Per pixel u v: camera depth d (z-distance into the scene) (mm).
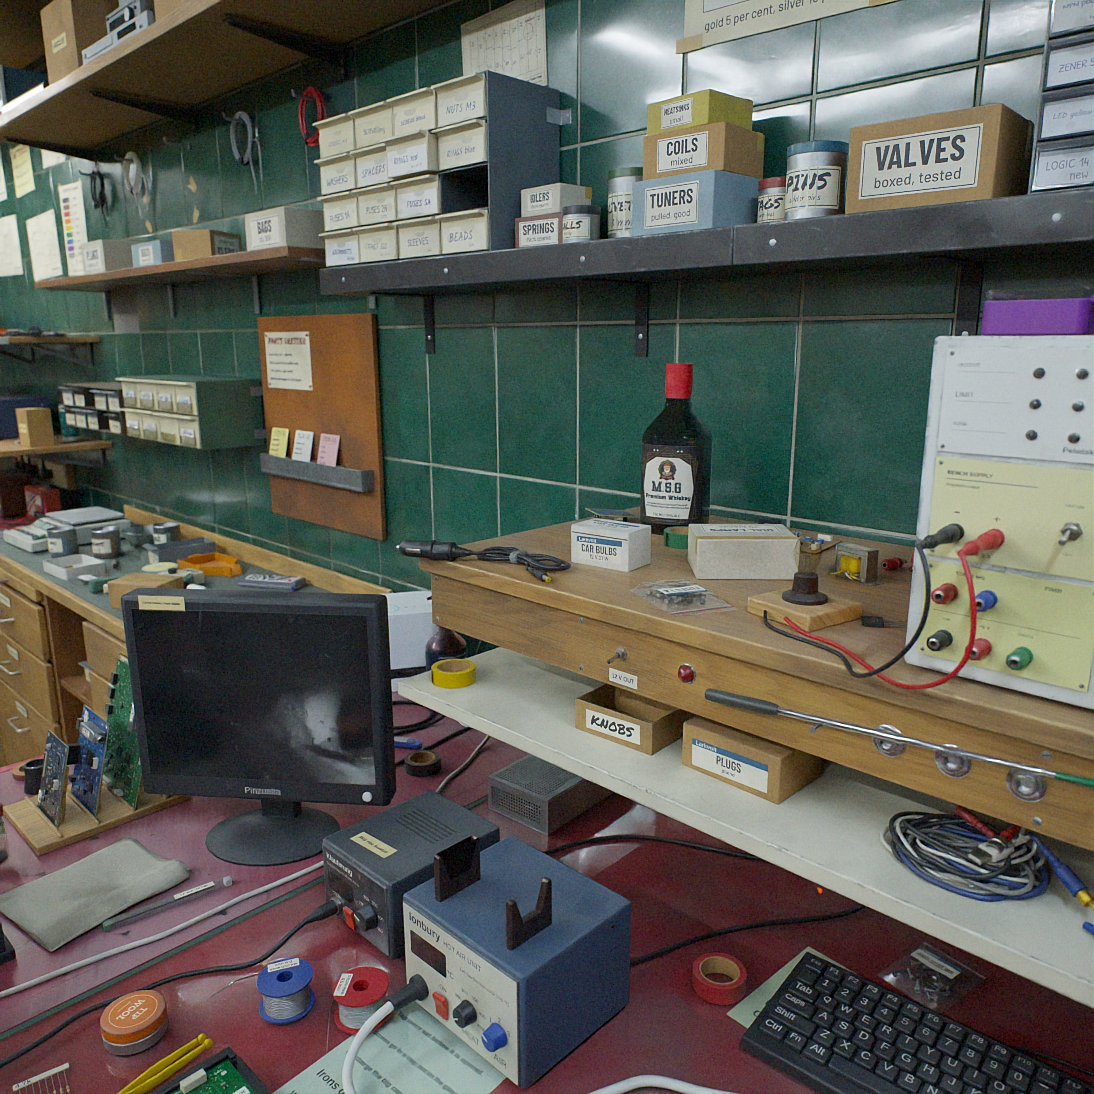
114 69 1895
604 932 818
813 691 737
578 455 1483
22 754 2623
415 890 860
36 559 2418
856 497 1151
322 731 1107
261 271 2010
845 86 1072
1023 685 638
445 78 1552
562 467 1512
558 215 1272
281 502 2191
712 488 1305
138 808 1221
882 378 1101
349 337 1868
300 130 1893
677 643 830
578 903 840
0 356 3674
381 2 1524
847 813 779
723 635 779
